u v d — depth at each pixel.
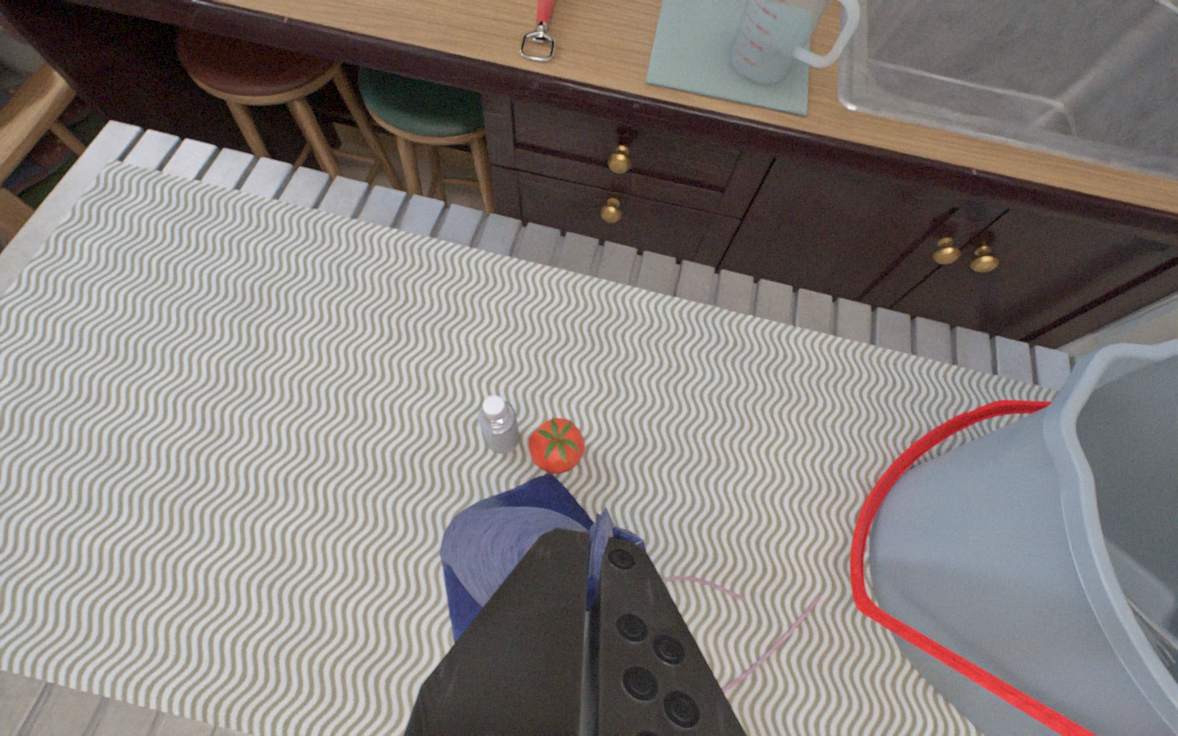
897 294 0.917
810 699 0.491
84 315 0.576
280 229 0.637
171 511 0.508
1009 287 0.856
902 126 0.641
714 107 0.628
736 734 0.114
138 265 0.604
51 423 0.530
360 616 0.487
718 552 0.534
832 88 0.657
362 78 0.963
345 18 0.635
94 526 0.498
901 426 0.604
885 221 0.783
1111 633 0.288
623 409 0.585
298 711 0.456
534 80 0.627
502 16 0.659
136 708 0.448
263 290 0.605
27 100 0.907
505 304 0.623
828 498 0.565
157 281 0.598
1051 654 0.340
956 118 0.651
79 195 0.634
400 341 0.594
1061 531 0.325
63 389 0.544
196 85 1.085
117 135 0.672
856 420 0.602
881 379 0.625
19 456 0.516
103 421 0.535
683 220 0.858
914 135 0.637
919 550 0.461
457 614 0.486
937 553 0.437
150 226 0.624
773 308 0.652
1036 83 0.920
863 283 0.921
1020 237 0.748
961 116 0.653
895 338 0.649
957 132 0.644
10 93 0.992
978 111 0.915
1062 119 0.925
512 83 0.637
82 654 0.459
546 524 0.239
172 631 0.471
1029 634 0.352
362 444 0.547
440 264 0.636
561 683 0.115
